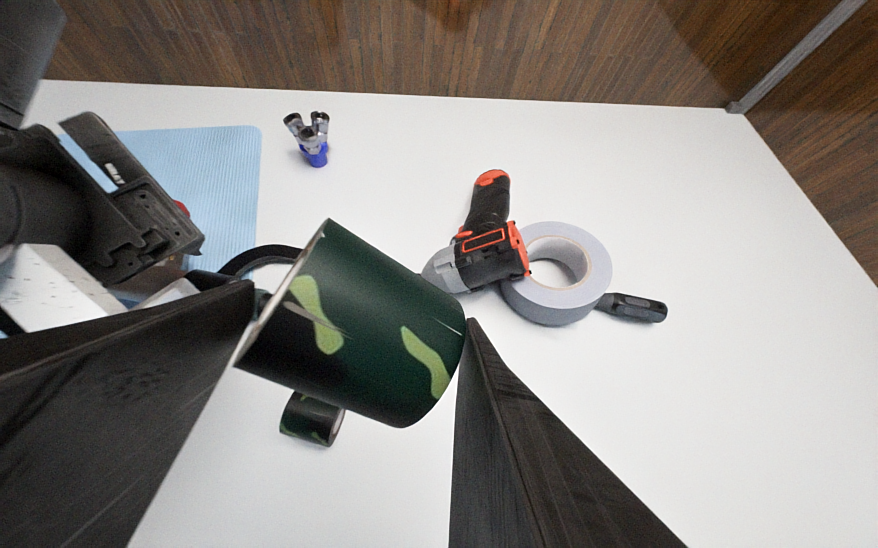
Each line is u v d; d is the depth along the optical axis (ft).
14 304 0.471
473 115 1.967
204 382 0.274
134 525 0.230
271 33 1.645
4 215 0.428
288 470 1.046
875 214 1.637
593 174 1.825
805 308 1.534
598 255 1.271
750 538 1.079
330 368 0.249
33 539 0.168
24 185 0.472
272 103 1.848
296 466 1.053
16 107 0.397
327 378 0.253
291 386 0.265
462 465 0.239
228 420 1.096
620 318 1.417
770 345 1.424
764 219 1.786
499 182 1.473
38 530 0.170
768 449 1.218
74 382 0.174
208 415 1.097
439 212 1.595
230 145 1.658
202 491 1.000
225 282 1.138
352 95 1.947
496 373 0.223
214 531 0.959
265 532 0.969
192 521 0.965
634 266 1.554
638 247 1.611
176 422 0.251
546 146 1.898
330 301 0.239
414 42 1.731
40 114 1.647
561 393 1.242
